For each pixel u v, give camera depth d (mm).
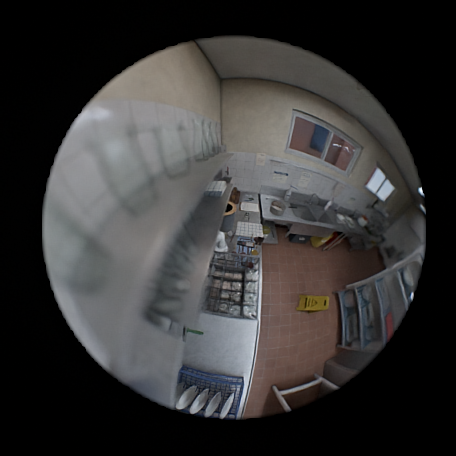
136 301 76
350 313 705
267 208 1507
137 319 66
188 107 332
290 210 1510
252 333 512
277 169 1384
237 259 954
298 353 633
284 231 2354
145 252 125
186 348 385
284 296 1376
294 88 364
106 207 155
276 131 929
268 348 799
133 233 148
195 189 255
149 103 126
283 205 1425
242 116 839
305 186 1484
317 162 1083
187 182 292
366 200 1131
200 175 331
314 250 1967
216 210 711
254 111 761
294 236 1948
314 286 1417
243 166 1448
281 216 1398
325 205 1645
